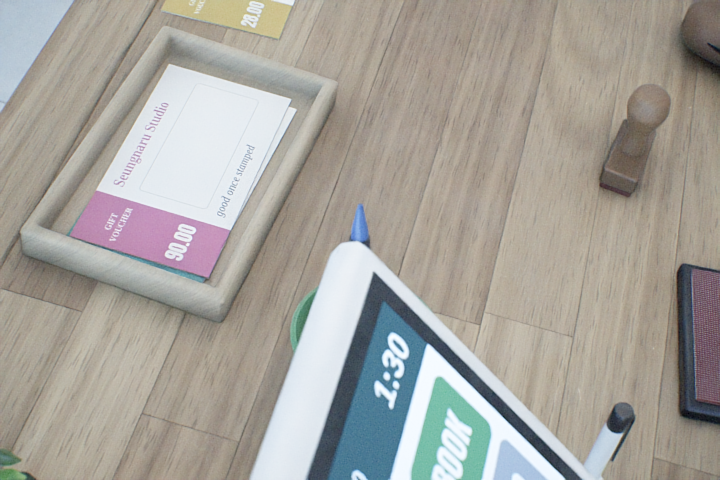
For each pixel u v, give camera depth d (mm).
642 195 833
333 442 418
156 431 671
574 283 776
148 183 772
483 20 928
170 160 786
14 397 673
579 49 921
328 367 429
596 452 584
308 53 879
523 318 753
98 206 755
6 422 663
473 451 475
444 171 823
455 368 482
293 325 616
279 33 887
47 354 693
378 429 437
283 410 417
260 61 836
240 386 696
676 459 703
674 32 948
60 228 743
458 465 465
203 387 693
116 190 765
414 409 455
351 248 463
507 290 765
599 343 748
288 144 812
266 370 706
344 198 796
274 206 758
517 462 494
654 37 941
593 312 763
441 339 481
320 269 757
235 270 720
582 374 732
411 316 471
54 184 744
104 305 719
